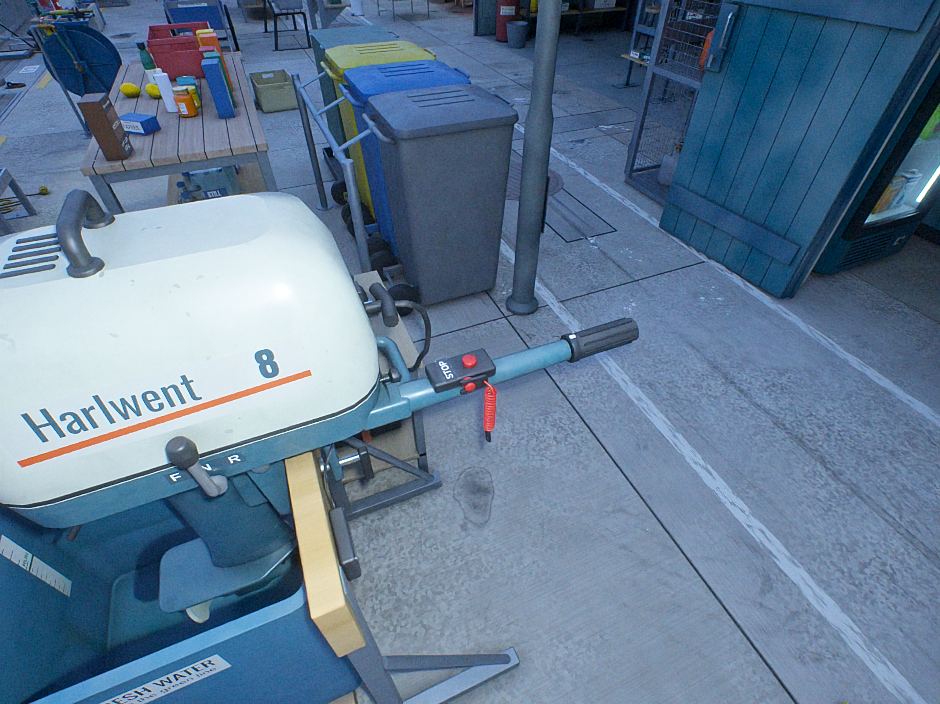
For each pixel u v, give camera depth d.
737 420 1.921
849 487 1.704
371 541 1.555
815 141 2.098
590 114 4.634
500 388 2.042
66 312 0.463
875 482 1.719
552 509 1.638
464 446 1.825
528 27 6.912
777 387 2.051
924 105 2.021
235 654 0.797
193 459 0.533
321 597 0.582
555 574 1.481
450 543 1.551
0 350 0.447
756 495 1.679
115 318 0.473
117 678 0.690
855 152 1.983
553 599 1.428
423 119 1.805
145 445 0.537
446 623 1.380
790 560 1.515
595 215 3.158
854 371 2.123
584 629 1.370
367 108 2.148
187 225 0.554
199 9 5.587
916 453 1.809
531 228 2.097
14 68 5.798
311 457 0.728
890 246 2.667
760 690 1.265
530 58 6.245
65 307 0.465
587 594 1.439
